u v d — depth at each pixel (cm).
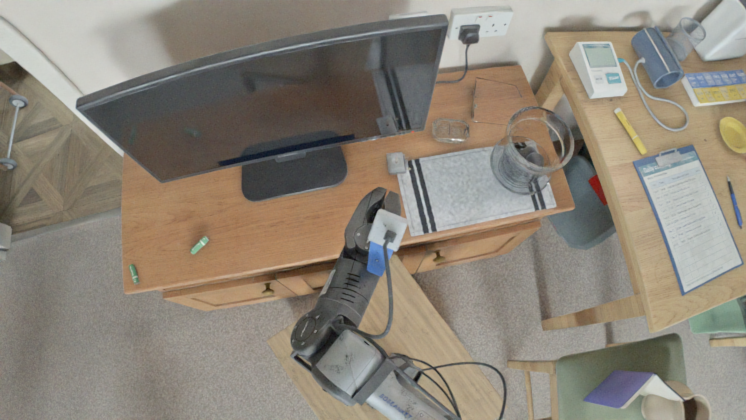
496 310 147.3
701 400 78.6
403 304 97.5
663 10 91.4
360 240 58.5
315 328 51.1
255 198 95.1
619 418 92.1
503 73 107.2
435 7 85.5
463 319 146.5
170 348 142.5
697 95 87.8
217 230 94.1
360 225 59.9
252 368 141.1
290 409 136.9
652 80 88.8
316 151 98.4
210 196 96.7
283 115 76.6
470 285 150.2
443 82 105.6
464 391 91.3
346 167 97.3
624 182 82.7
